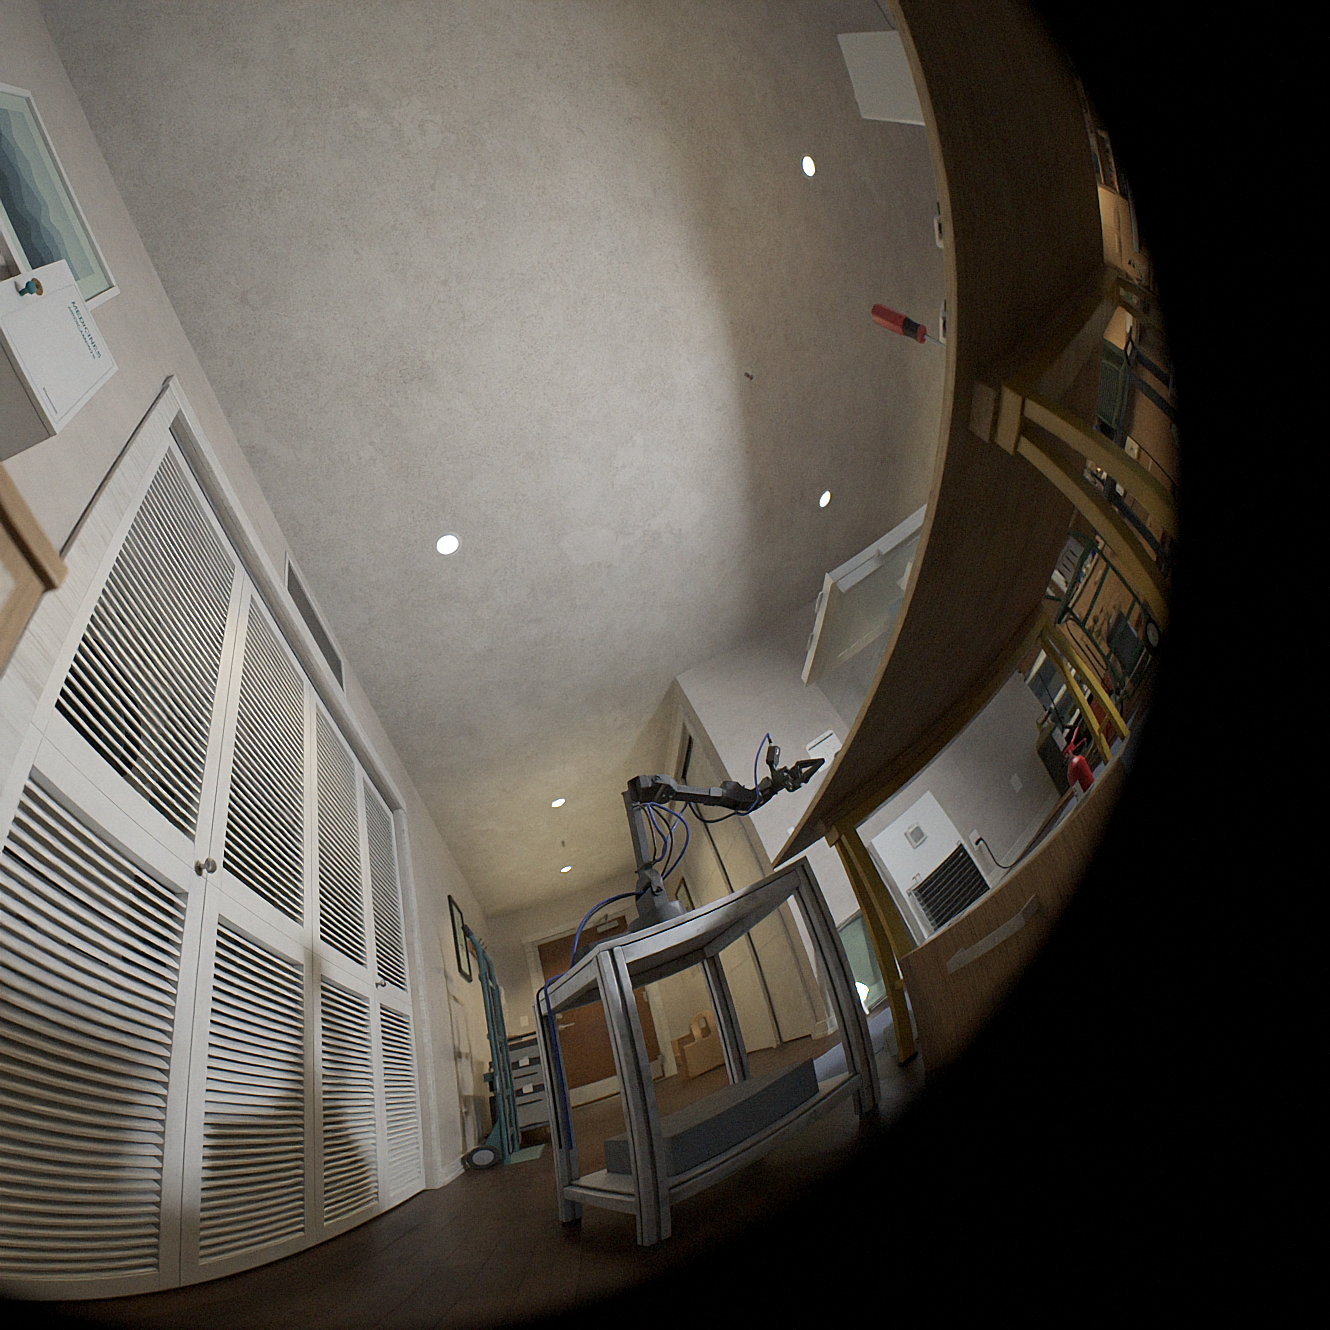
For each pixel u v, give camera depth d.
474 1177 0.848
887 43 0.193
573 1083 2.514
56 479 0.968
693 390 2.090
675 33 1.409
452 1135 1.182
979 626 0.496
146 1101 0.449
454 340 2.026
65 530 0.944
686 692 2.748
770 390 2.074
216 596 1.589
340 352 2.050
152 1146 0.385
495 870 3.916
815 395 2.073
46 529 0.891
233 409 2.144
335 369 2.078
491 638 2.660
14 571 0.345
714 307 1.923
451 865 3.546
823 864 1.432
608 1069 2.490
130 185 1.766
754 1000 1.518
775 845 1.697
